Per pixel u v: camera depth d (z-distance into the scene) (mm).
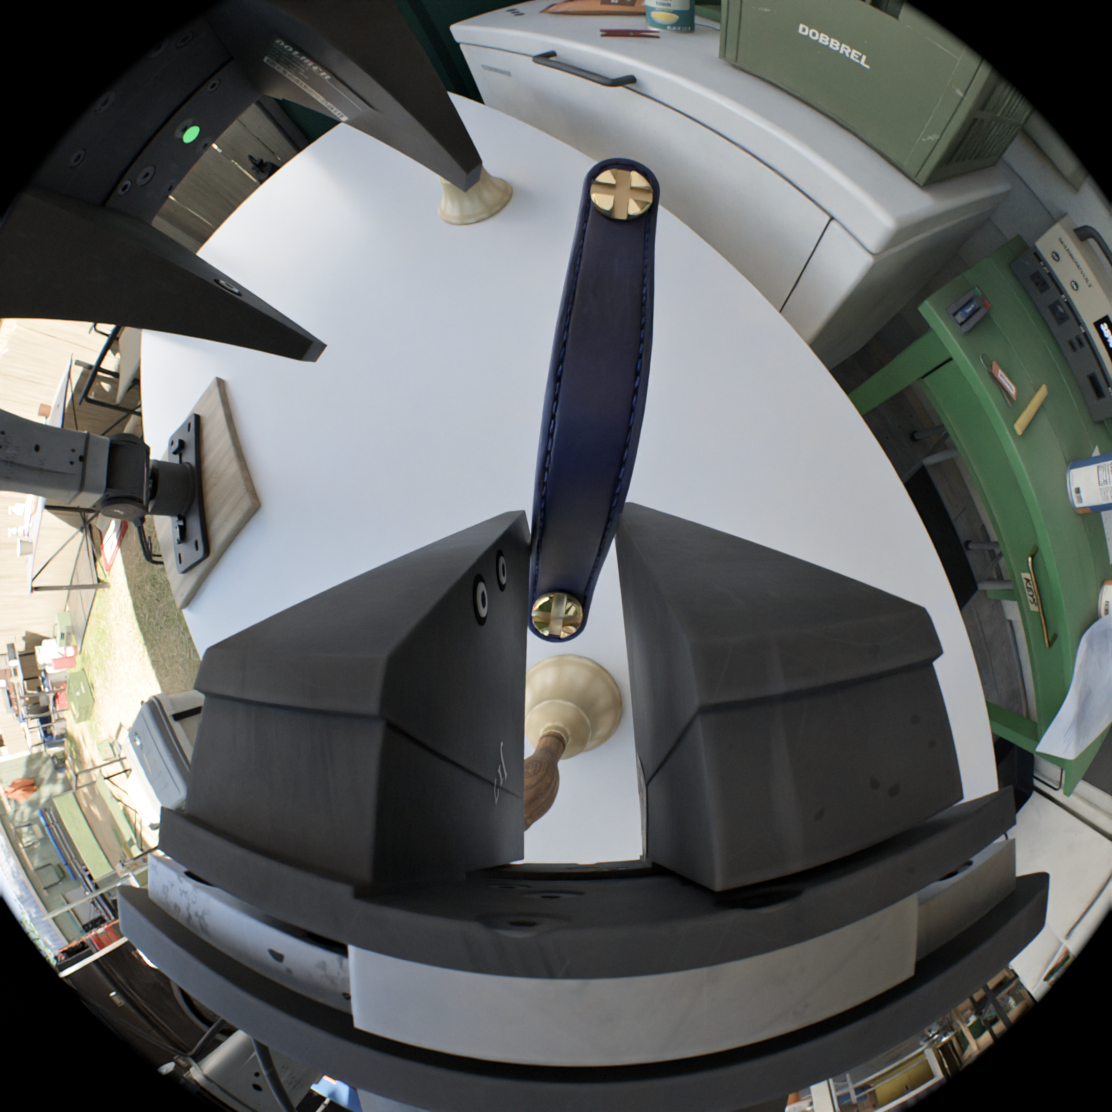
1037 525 276
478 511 331
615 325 82
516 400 327
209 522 368
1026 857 498
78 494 192
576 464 89
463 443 333
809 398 290
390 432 344
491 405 330
